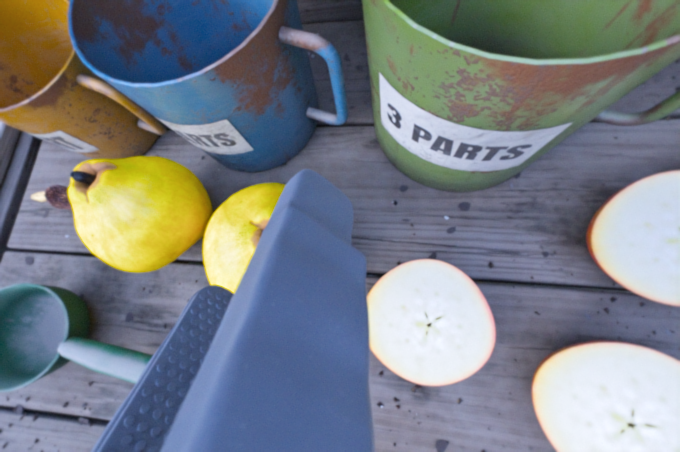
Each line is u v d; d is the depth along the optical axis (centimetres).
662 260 18.2
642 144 23.1
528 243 22.6
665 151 22.7
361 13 29.2
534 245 22.5
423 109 15.2
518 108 12.5
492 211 23.6
